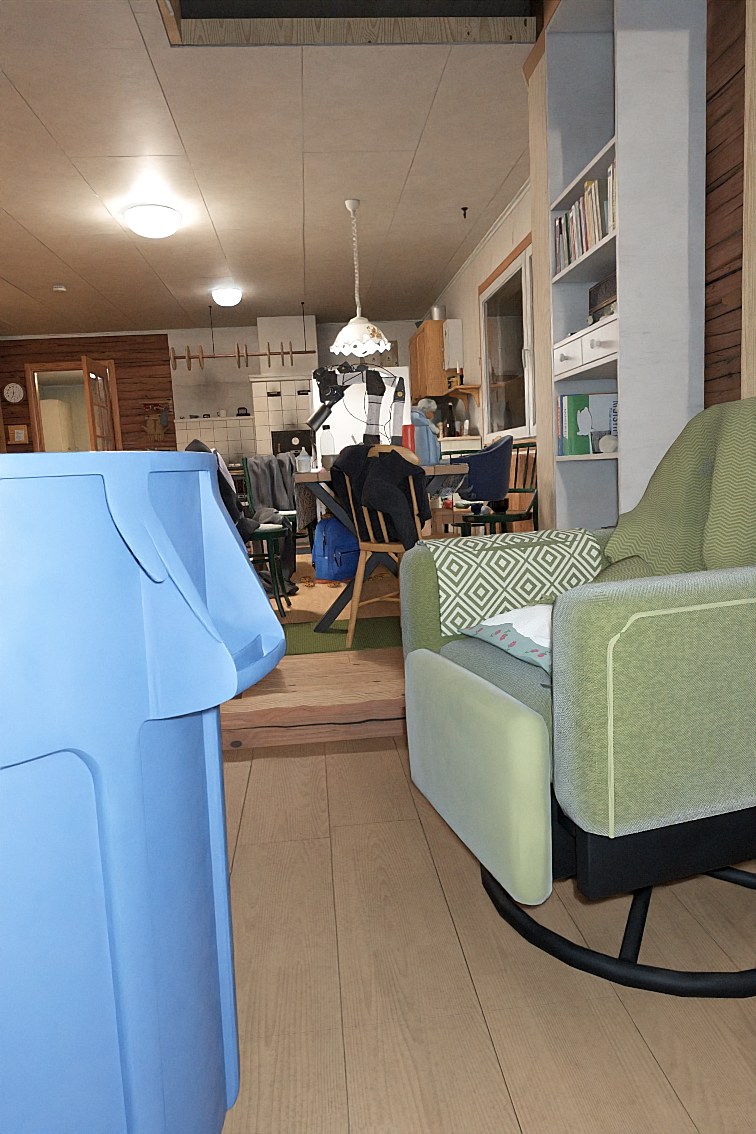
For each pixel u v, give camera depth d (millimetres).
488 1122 844
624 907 1230
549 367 3090
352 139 3801
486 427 5918
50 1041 608
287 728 2046
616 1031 967
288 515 5148
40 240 5093
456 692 1111
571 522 3143
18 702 552
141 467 613
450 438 6102
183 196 4442
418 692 1256
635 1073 899
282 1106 880
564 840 1014
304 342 8023
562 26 2839
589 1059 924
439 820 1566
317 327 8509
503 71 3219
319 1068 933
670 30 2293
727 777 886
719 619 859
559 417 3044
